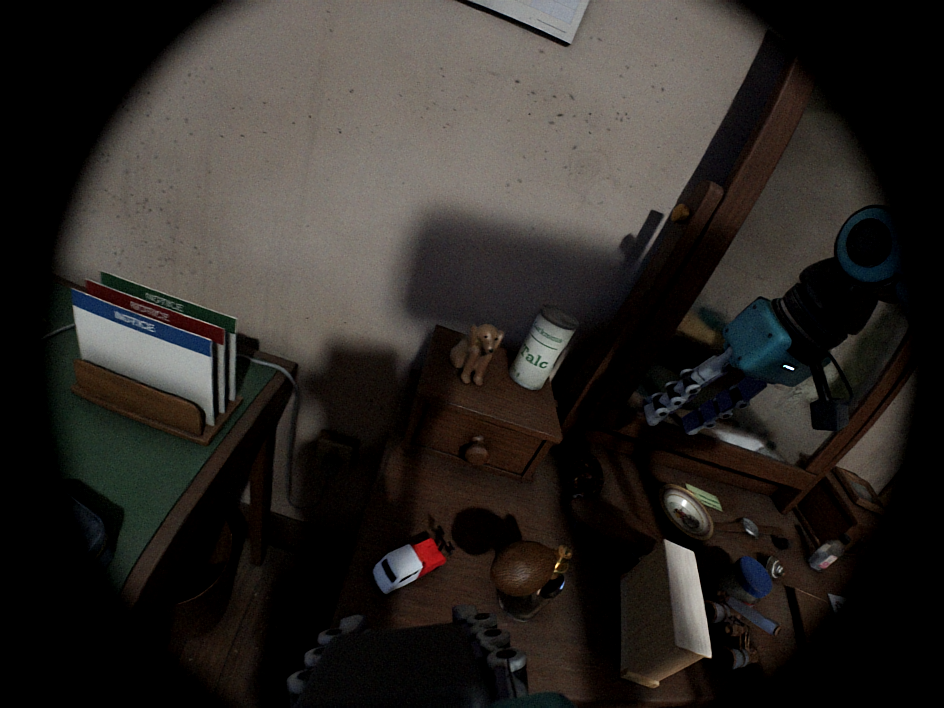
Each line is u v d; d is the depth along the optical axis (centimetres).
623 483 63.5
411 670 6.2
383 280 63.0
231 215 57.7
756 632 46.4
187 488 43.1
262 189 55.6
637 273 60.8
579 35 44.3
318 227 58.6
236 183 55.1
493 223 57.6
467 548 43.8
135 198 56.0
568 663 36.5
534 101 48.8
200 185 55.2
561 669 35.8
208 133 51.2
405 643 7.4
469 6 43.1
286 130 51.2
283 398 66.4
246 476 90.9
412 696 5.4
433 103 49.3
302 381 74.6
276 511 97.9
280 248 60.5
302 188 55.5
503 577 30.5
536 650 36.7
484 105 49.3
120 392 45.0
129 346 43.8
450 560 41.8
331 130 51.2
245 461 88.0
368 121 50.6
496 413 49.0
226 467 49.0
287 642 86.4
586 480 55.9
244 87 48.0
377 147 52.4
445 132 51.2
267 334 69.1
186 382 46.4
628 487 63.1
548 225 57.4
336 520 98.5
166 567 37.5
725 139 49.7
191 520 41.9
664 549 41.8
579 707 40.2
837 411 27.2
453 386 50.3
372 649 7.2
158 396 45.0
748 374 33.9
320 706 5.0
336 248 60.3
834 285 26.6
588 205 55.7
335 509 95.9
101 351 44.4
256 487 79.5
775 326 30.2
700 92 46.8
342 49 45.8
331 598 99.3
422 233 58.7
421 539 42.7
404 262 61.2
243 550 100.0
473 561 42.7
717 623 46.1
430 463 52.1
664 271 48.3
